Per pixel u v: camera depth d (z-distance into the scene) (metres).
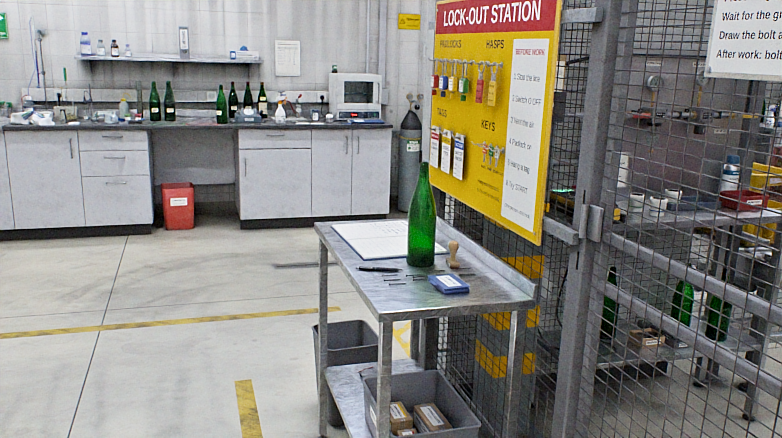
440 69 2.390
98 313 3.890
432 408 2.199
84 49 5.436
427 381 2.300
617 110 1.499
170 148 5.901
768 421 2.941
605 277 1.558
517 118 1.846
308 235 5.616
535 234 1.778
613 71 1.525
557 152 2.828
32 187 5.128
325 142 5.681
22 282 4.347
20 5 5.376
